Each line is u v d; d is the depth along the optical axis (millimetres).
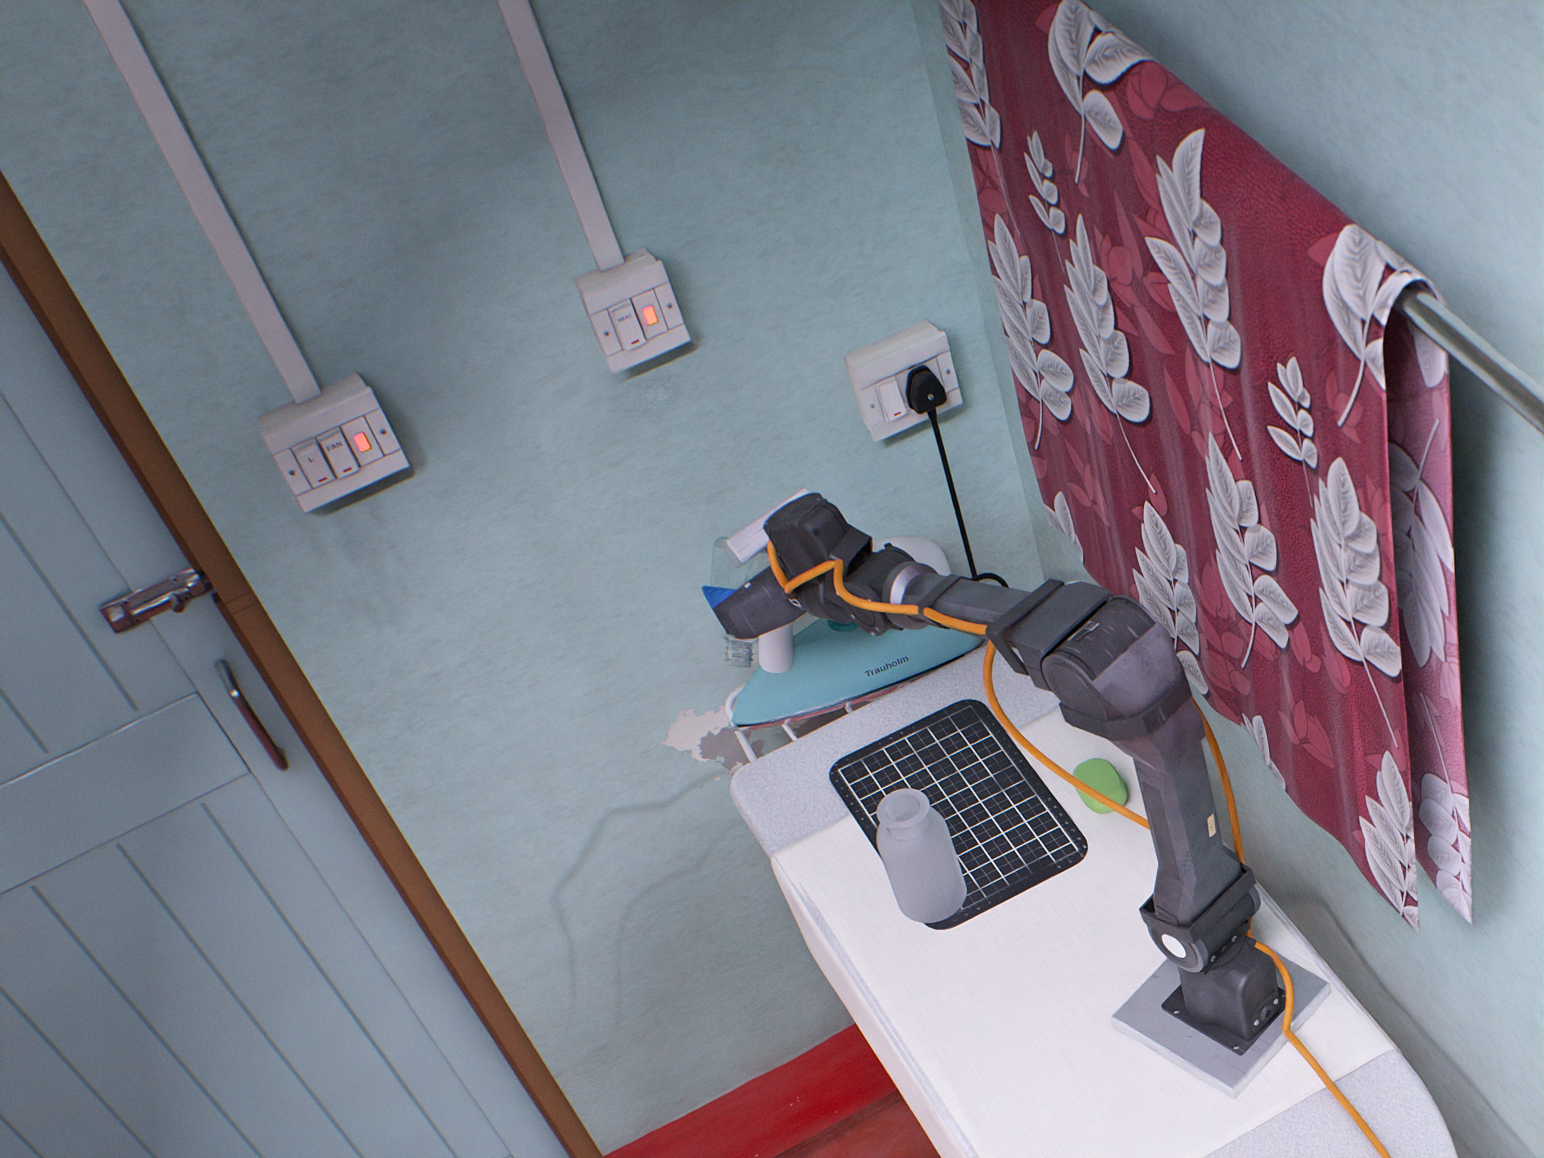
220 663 2109
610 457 2121
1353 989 2275
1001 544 2481
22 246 1694
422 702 2188
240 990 2399
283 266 1814
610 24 1832
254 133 1728
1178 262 1443
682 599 2285
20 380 1825
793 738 2264
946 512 2405
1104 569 1921
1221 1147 1893
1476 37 1192
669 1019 2698
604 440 2105
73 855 2163
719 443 2181
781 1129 2963
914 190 2109
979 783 2172
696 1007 2711
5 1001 2234
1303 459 1425
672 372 2096
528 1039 2602
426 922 2396
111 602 2012
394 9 1724
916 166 2092
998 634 1662
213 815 2230
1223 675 1779
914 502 2371
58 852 2151
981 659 2284
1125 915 2058
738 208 2018
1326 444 1365
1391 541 1351
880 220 2111
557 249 1944
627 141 1912
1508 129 1211
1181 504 1673
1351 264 1233
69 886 2188
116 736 2103
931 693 2259
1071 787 2162
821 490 2291
